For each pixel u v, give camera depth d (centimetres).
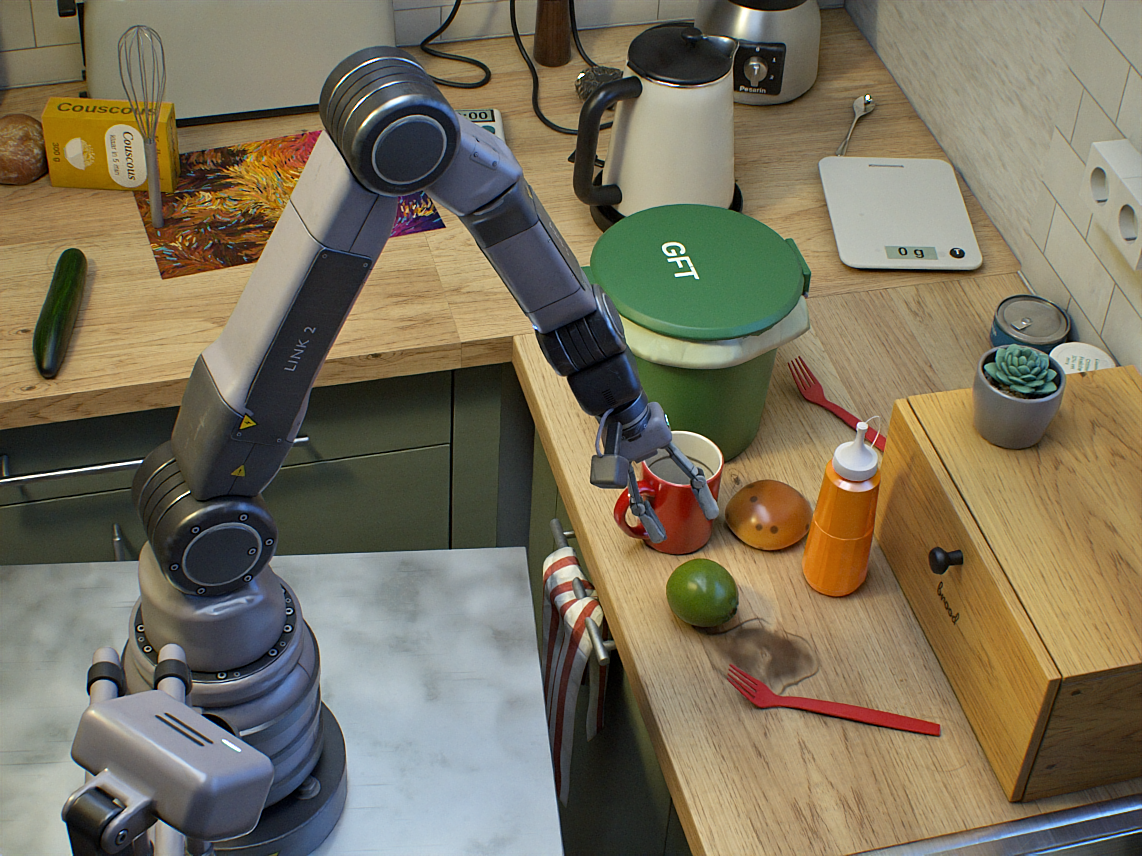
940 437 185.7
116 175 234.6
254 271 144.9
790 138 251.5
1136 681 167.9
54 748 180.4
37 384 210.1
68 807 99.8
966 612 179.4
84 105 231.3
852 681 185.7
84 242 228.5
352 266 141.7
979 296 229.7
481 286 226.1
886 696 184.5
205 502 149.6
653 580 193.9
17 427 215.6
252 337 143.8
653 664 186.0
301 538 238.0
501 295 225.1
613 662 212.1
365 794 178.7
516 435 241.5
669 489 190.4
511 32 265.8
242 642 158.0
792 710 182.7
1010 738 173.5
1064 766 173.8
